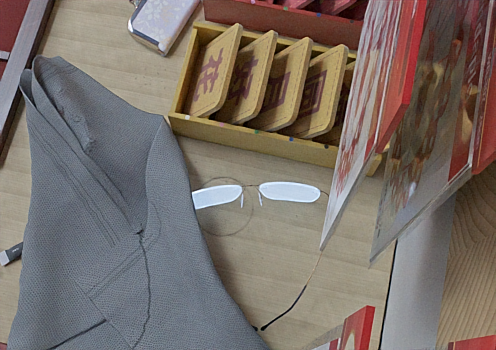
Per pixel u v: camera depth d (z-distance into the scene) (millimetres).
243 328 556
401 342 509
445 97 307
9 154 643
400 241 607
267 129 599
